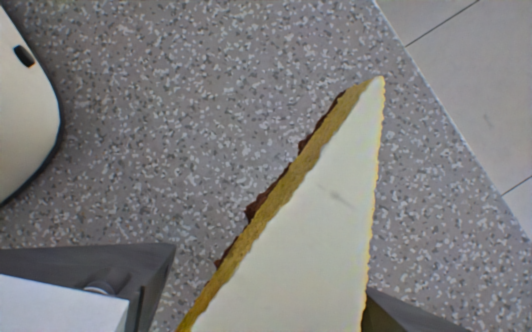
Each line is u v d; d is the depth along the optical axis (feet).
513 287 0.955
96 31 0.990
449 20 3.985
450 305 0.955
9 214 0.978
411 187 0.966
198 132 0.978
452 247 0.960
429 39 3.982
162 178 0.975
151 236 0.971
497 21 3.978
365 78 0.976
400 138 0.970
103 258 0.345
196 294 0.965
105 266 0.325
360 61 0.978
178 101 0.981
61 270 0.292
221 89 0.980
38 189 0.979
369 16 0.981
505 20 3.978
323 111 0.975
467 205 0.963
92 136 0.981
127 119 0.981
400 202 0.965
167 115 0.980
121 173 0.977
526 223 3.908
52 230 0.975
